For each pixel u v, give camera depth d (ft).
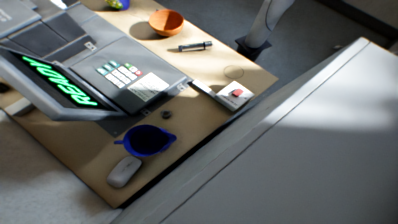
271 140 0.448
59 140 1.349
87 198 1.156
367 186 0.422
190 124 1.419
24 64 0.948
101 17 1.691
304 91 0.491
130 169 1.240
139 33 1.662
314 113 0.473
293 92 0.501
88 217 1.019
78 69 1.398
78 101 0.954
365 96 0.493
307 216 0.399
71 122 1.393
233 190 0.410
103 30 1.648
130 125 1.391
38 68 1.014
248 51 2.232
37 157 1.188
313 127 0.461
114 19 1.701
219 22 4.721
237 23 4.730
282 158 0.435
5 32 1.100
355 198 0.413
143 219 0.388
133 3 1.767
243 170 0.424
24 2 1.172
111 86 1.364
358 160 0.440
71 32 1.360
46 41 1.293
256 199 0.406
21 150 1.146
